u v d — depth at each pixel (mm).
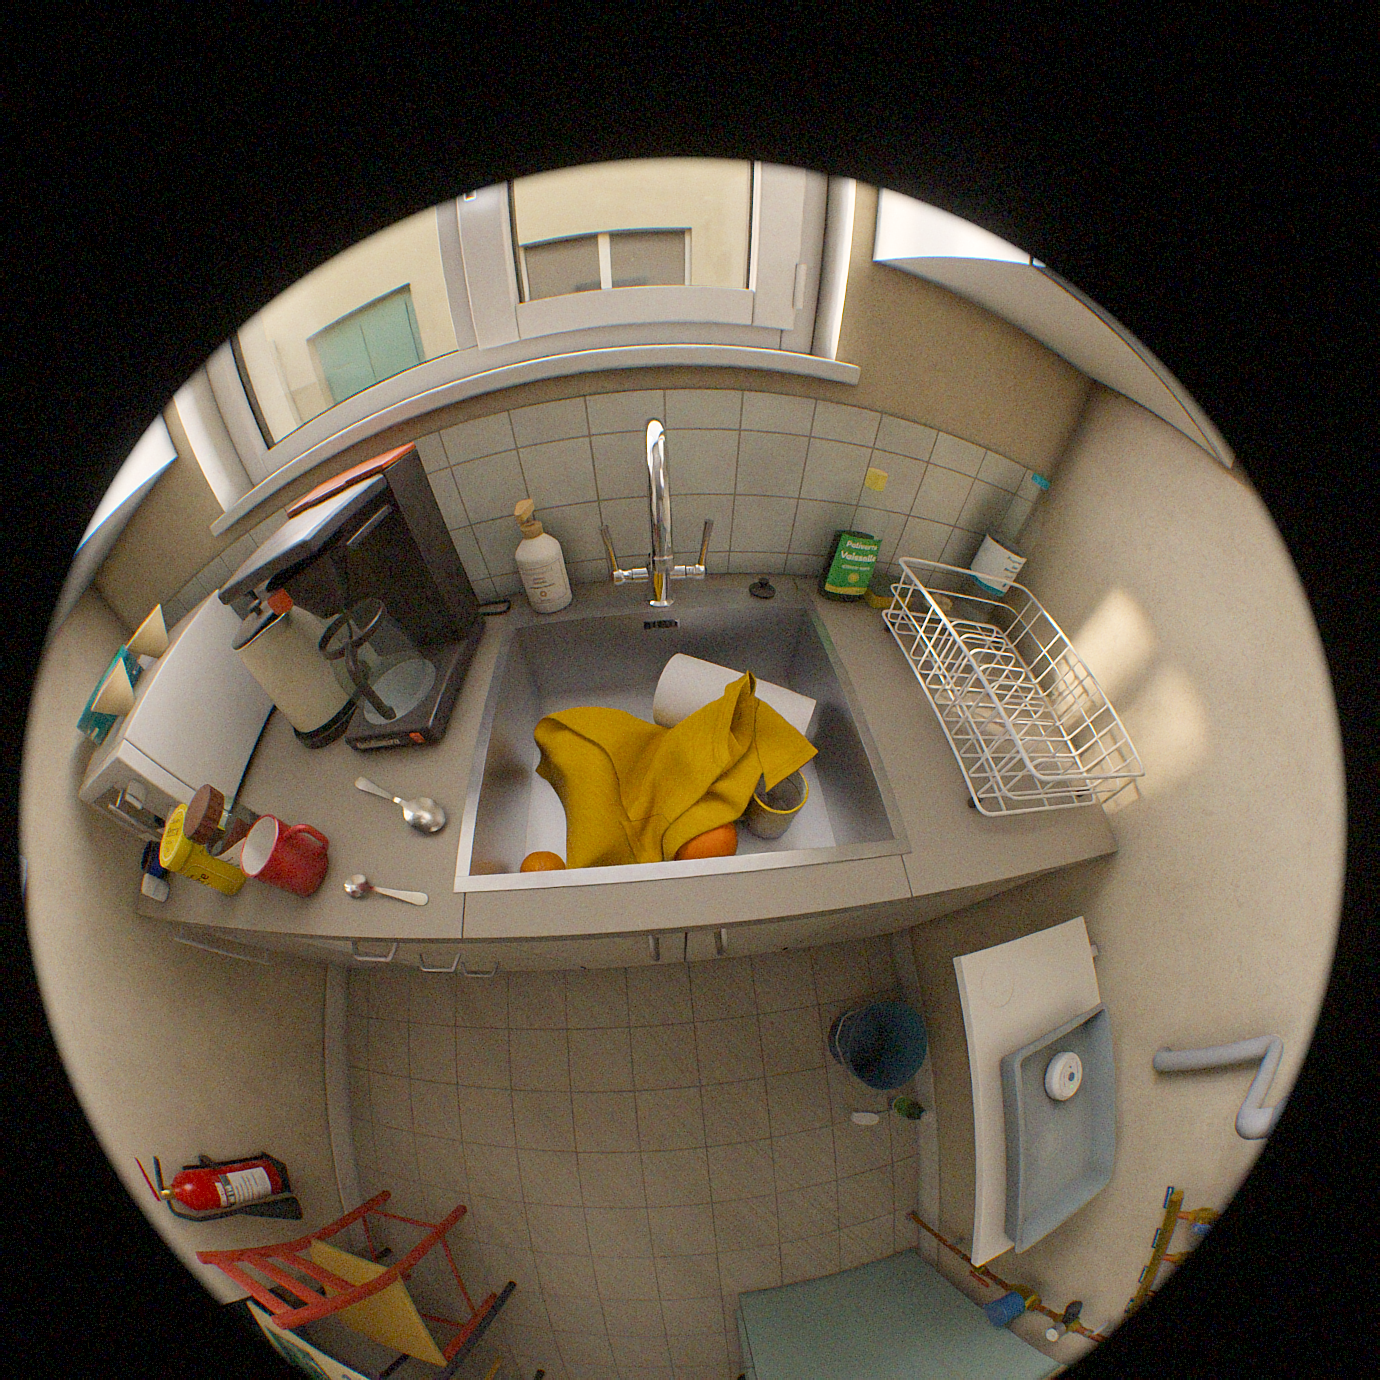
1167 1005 280
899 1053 970
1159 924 324
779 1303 641
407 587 394
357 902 377
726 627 608
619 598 583
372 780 446
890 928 976
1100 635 389
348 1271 372
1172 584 216
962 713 467
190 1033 420
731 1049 1095
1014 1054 366
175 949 445
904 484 440
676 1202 887
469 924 372
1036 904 614
